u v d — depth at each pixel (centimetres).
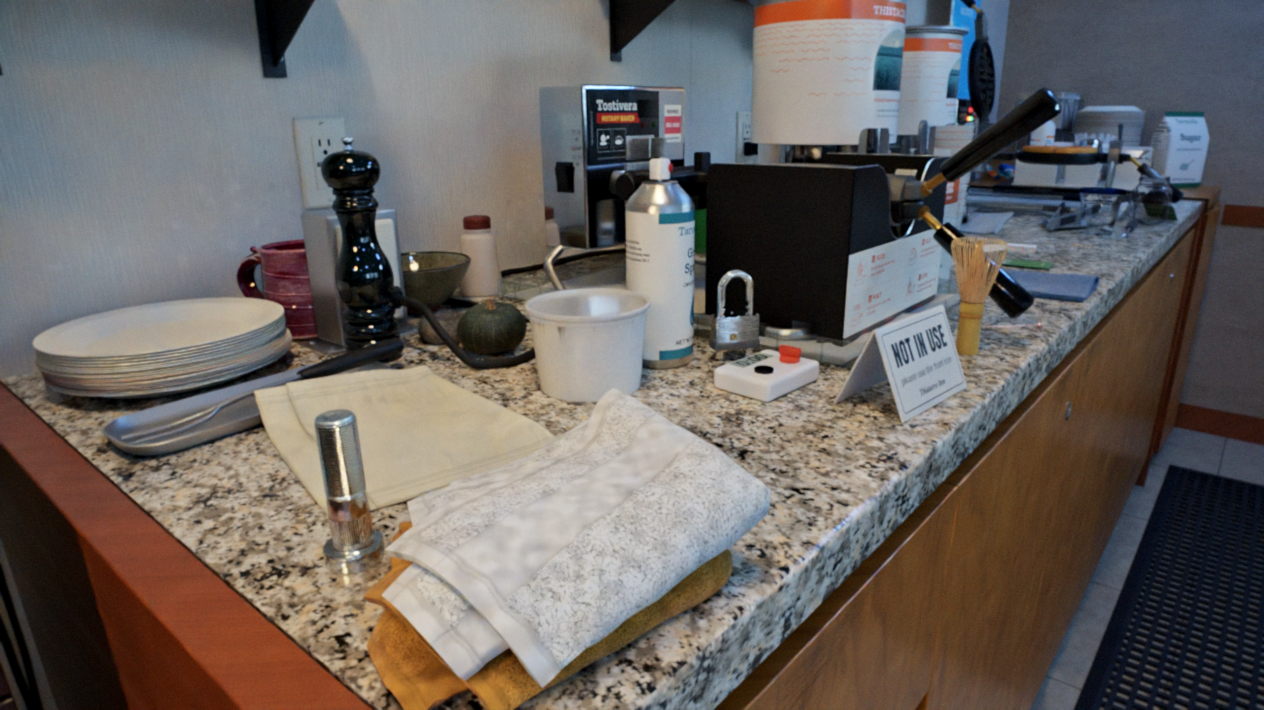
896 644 62.4
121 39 78.3
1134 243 145.6
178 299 87.9
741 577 41.5
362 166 72.7
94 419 65.0
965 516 71.5
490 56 114.4
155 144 82.9
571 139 100.2
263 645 36.4
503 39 115.6
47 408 67.8
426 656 33.6
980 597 84.3
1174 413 261.2
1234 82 252.4
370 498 49.9
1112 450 157.9
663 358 75.3
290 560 43.6
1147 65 267.2
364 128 101.4
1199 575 194.7
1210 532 214.7
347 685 34.1
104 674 55.1
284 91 92.4
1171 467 256.2
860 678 56.9
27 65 72.7
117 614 45.5
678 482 37.6
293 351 83.7
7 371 76.5
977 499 73.8
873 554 57.2
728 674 38.4
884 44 110.7
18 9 71.2
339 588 40.9
